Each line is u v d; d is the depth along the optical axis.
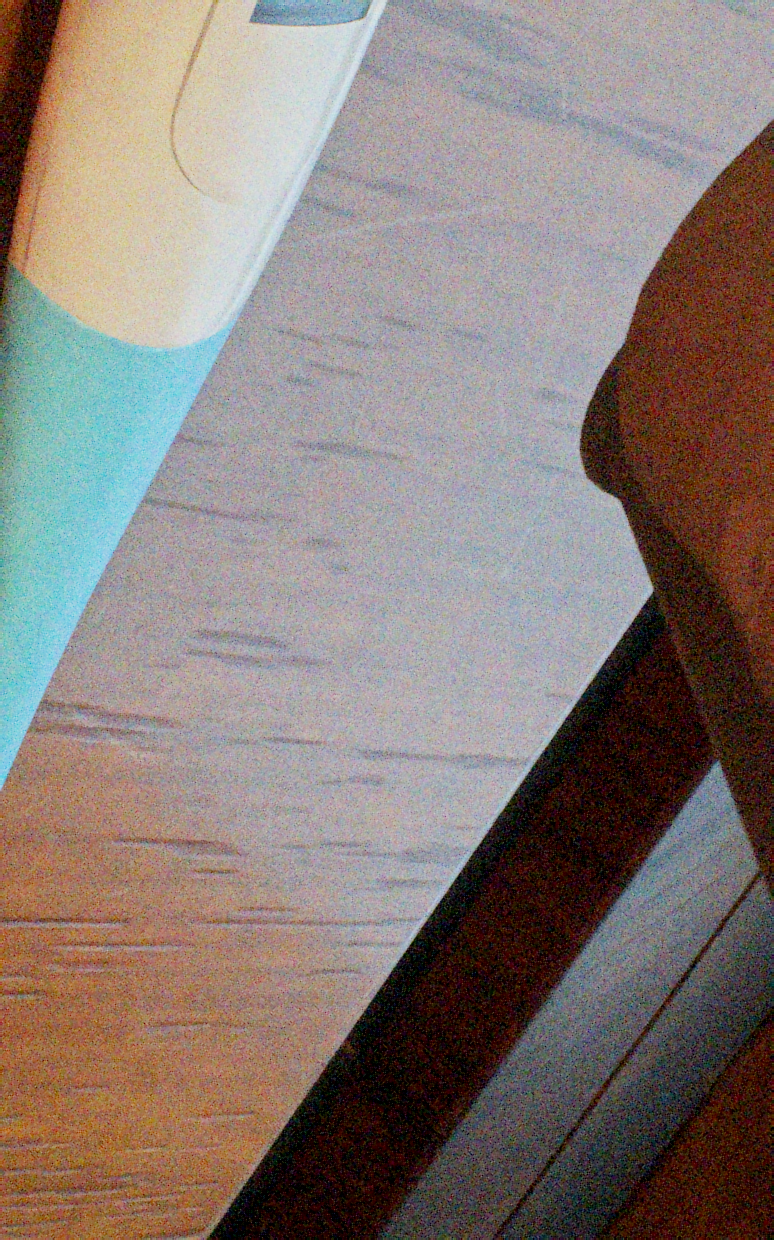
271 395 0.187
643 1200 0.628
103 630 0.191
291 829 0.219
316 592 0.203
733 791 0.054
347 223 0.181
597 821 0.732
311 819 0.220
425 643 0.215
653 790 0.724
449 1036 0.752
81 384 0.160
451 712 0.223
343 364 0.189
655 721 0.725
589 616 0.227
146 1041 0.225
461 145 0.183
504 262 0.193
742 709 0.055
